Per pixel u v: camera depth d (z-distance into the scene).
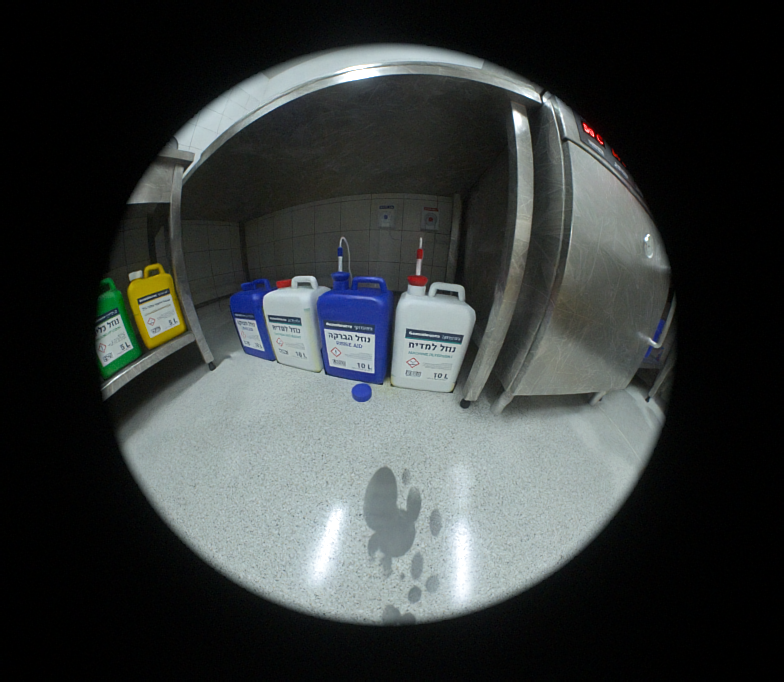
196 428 0.233
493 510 0.168
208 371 0.446
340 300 0.410
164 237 0.313
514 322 0.312
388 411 0.423
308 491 0.208
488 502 0.186
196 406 0.292
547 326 0.210
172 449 0.144
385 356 0.484
